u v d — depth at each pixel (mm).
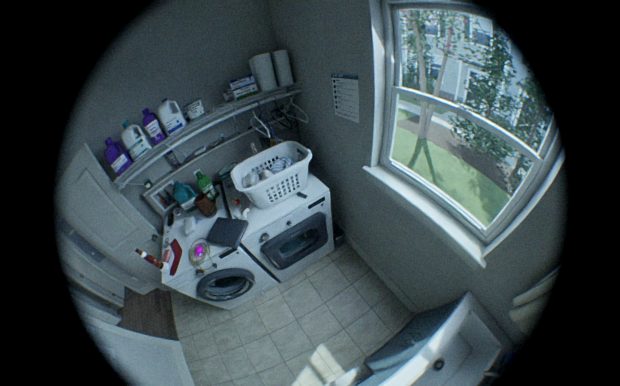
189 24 518
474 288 528
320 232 1346
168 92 789
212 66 870
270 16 780
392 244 1132
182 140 864
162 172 1116
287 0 551
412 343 647
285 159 1159
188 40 612
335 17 476
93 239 654
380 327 1213
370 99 683
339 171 1325
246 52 932
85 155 405
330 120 1063
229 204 1195
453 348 527
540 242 179
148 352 641
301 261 1585
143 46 408
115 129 622
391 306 1329
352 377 856
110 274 1037
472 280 537
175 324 1316
